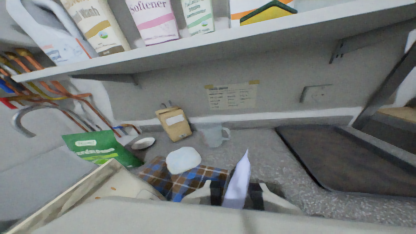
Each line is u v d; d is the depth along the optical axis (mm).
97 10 227
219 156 395
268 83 423
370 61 343
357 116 457
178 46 188
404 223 187
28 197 583
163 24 249
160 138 578
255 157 369
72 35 290
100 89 544
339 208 216
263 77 412
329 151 350
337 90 406
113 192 169
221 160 376
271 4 157
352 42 293
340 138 398
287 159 344
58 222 55
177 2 318
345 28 202
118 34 259
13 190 548
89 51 310
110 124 702
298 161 331
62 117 723
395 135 488
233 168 338
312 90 393
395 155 308
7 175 540
